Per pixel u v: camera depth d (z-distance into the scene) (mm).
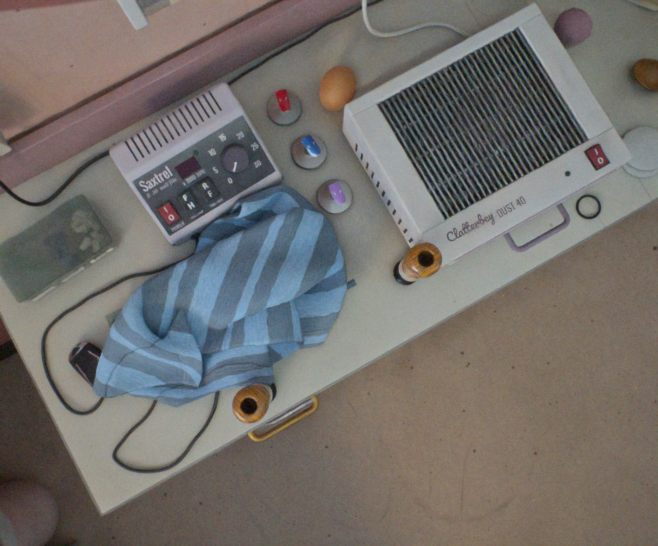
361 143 660
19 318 702
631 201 719
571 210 717
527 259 711
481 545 1500
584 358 1551
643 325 1560
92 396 692
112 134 722
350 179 721
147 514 1506
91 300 704
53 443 1524
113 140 725
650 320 1562
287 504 1510
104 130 703
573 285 1571
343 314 703
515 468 1521
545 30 649
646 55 738
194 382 676
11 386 1540
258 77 734
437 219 627
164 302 647
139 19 437
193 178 662
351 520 1506
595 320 1561
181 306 660
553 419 1534
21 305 704
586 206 718
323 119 729
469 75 644
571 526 1506
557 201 632
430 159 660
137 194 655
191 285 653
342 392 1540
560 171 632
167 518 1505
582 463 1522
